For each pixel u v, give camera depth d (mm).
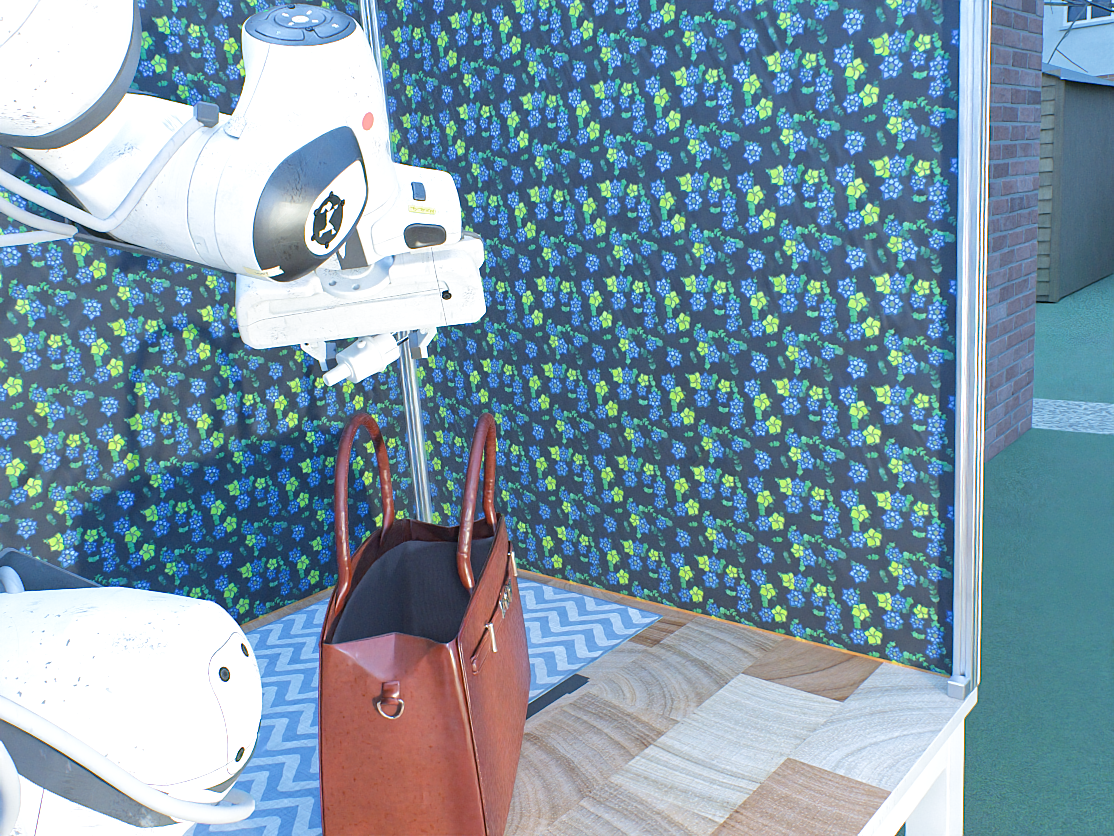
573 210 1273
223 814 425
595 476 1345
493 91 1317
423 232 734
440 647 779
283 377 1376
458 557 841
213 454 1304
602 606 1330
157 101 626
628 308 1249
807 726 1005
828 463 1115
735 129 1102
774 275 1109
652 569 1315
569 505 1388
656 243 1201
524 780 951
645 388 1259
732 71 1089
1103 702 2378
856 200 1030
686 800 900
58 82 399
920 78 963
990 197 4070
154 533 1251
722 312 1162
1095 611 2851
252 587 1366
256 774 994
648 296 1226
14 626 419
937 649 1078
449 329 1470
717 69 1100
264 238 592
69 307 1148
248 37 611
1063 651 2637
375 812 804
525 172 1311
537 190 1304
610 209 1235
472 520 843
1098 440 4527
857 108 1009
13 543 1123
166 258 660
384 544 1014
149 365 1227
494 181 1350
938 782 1049
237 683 434
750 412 1167
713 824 864
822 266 1070
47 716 395
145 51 1191
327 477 1447
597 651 1201
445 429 1524
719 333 1171
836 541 1130
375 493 1519
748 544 1208
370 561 982
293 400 1392
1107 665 2547
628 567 1342
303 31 623
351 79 628
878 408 1063
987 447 4314
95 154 596
